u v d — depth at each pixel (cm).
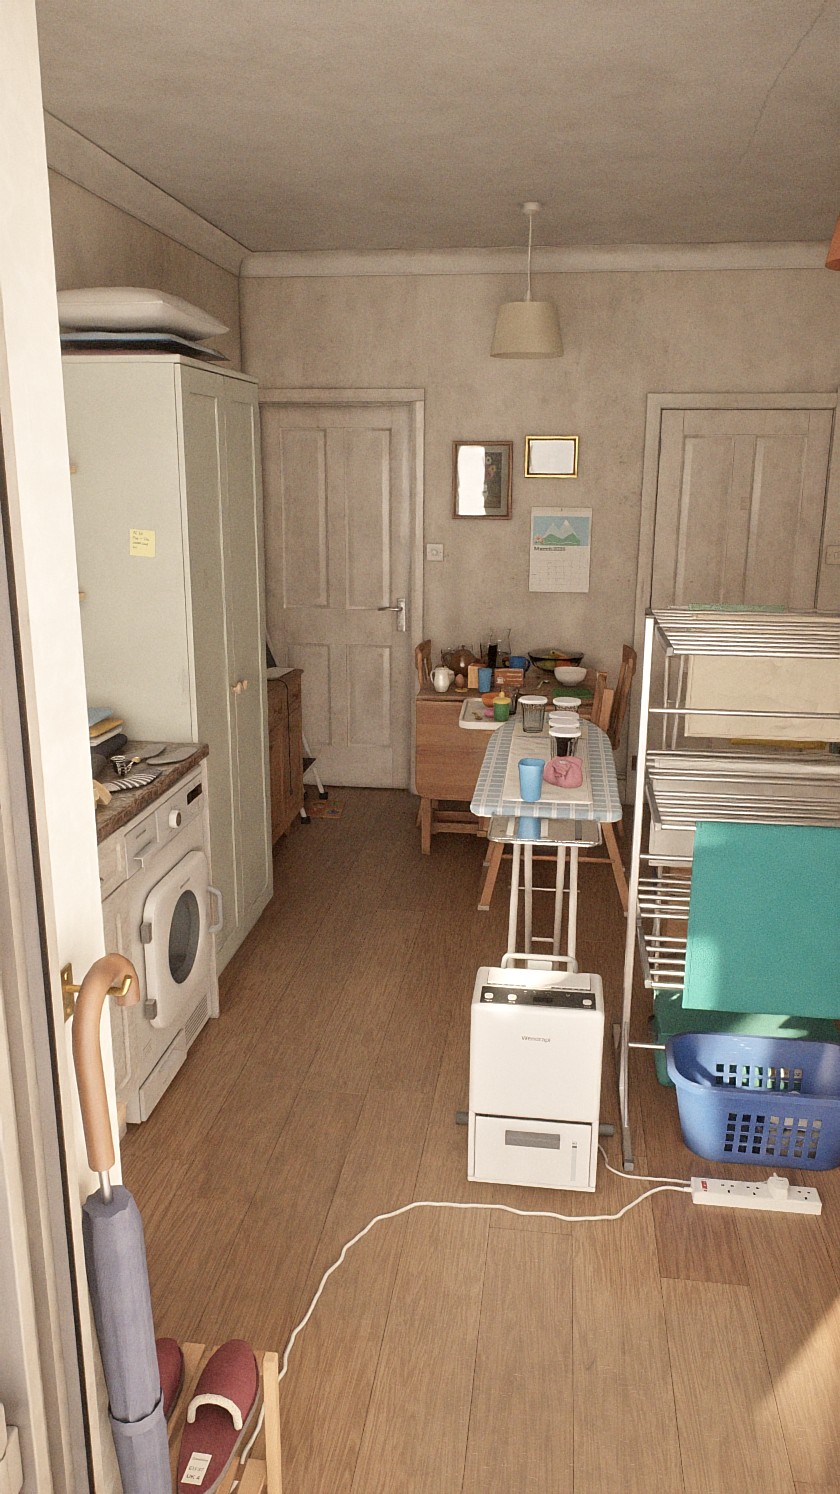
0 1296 79.0
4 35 73.8
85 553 313.6
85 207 357.3
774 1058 285.3
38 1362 84.9
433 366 521.3
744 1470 188.6
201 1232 246.2
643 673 269.8
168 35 254.5
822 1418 199.0
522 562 538.9
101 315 307.6
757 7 236.9
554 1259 238.5
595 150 344.5
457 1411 200.0
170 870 298.1
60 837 86.9
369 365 525.1
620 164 360.2
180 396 298.9
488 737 465.5
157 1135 281.7
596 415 516.9
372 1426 196.7
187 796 308.2
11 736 73.6
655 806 257.3
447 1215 252.3
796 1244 243.6
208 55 266.8
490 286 508.9
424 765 472.4
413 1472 187.8
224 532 341.1
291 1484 185.5
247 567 370.1
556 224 449.7
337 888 447.3
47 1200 82.7
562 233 466.9
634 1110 294.1
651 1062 317.9
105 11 241.3
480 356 517.3
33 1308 83.7
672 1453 191.7
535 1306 225.1
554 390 516.7
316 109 306.7
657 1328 219.6
